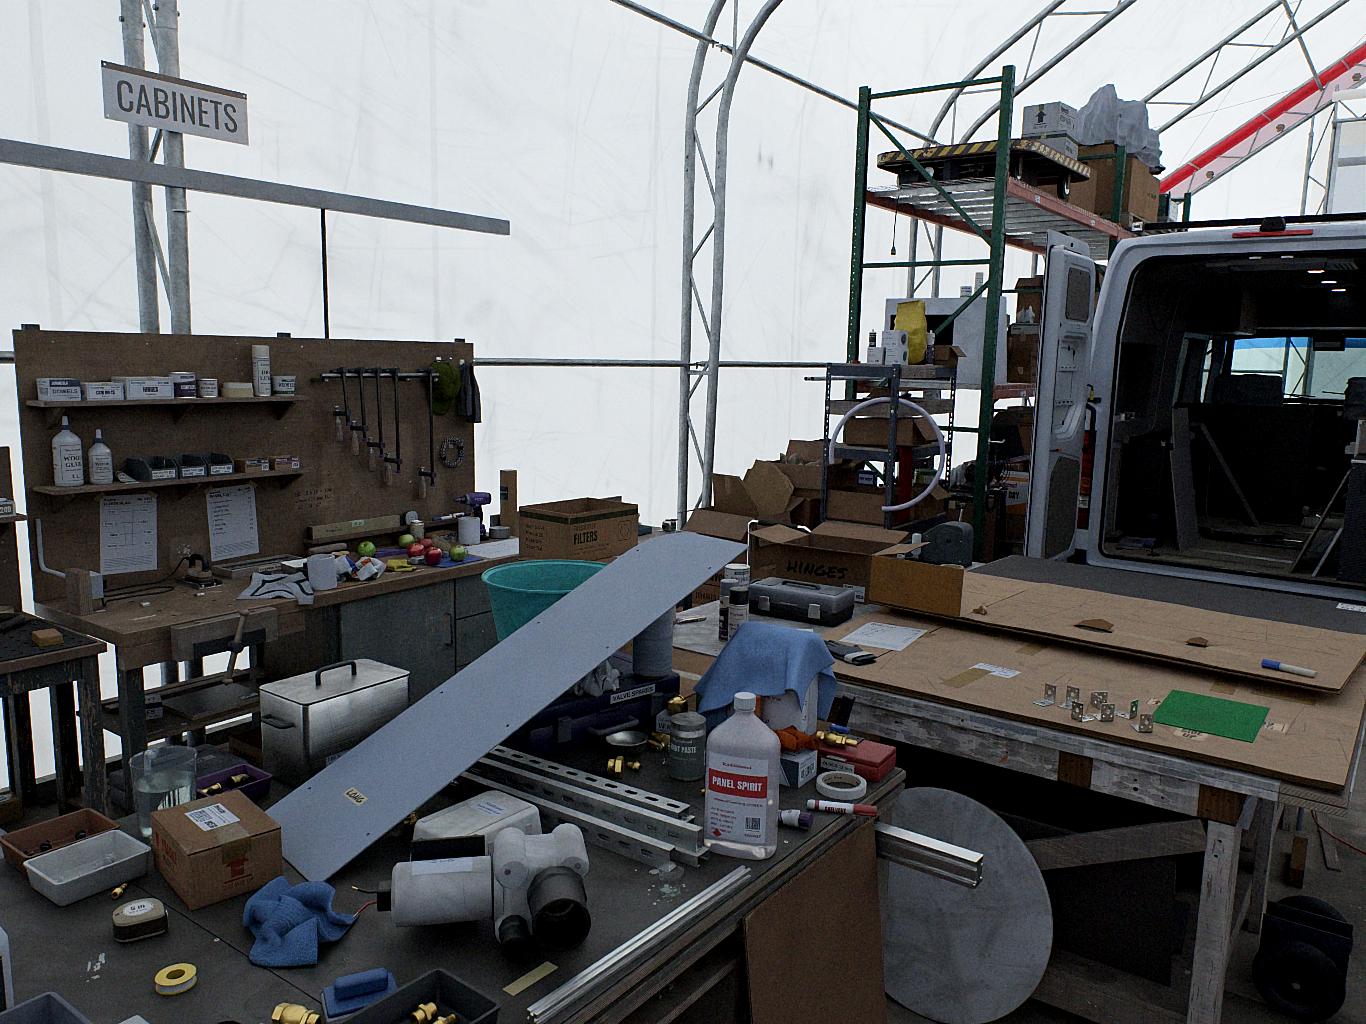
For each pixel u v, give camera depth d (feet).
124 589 12.737
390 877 5.836
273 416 14.231
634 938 5.167
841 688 9.889
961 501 26.684
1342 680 9.525
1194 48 37.522
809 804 6.814
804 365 27.671
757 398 26.712
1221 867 8.112
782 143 26.316
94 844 5.912
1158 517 22.268
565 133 20.002
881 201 27.768
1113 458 23.158
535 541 10.115
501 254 19.018
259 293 15.209
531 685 6.889
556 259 20.168
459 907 5.104
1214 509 27.218
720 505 22.451
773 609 12.319
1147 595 12.968
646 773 7.360
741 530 21.303
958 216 31.593
